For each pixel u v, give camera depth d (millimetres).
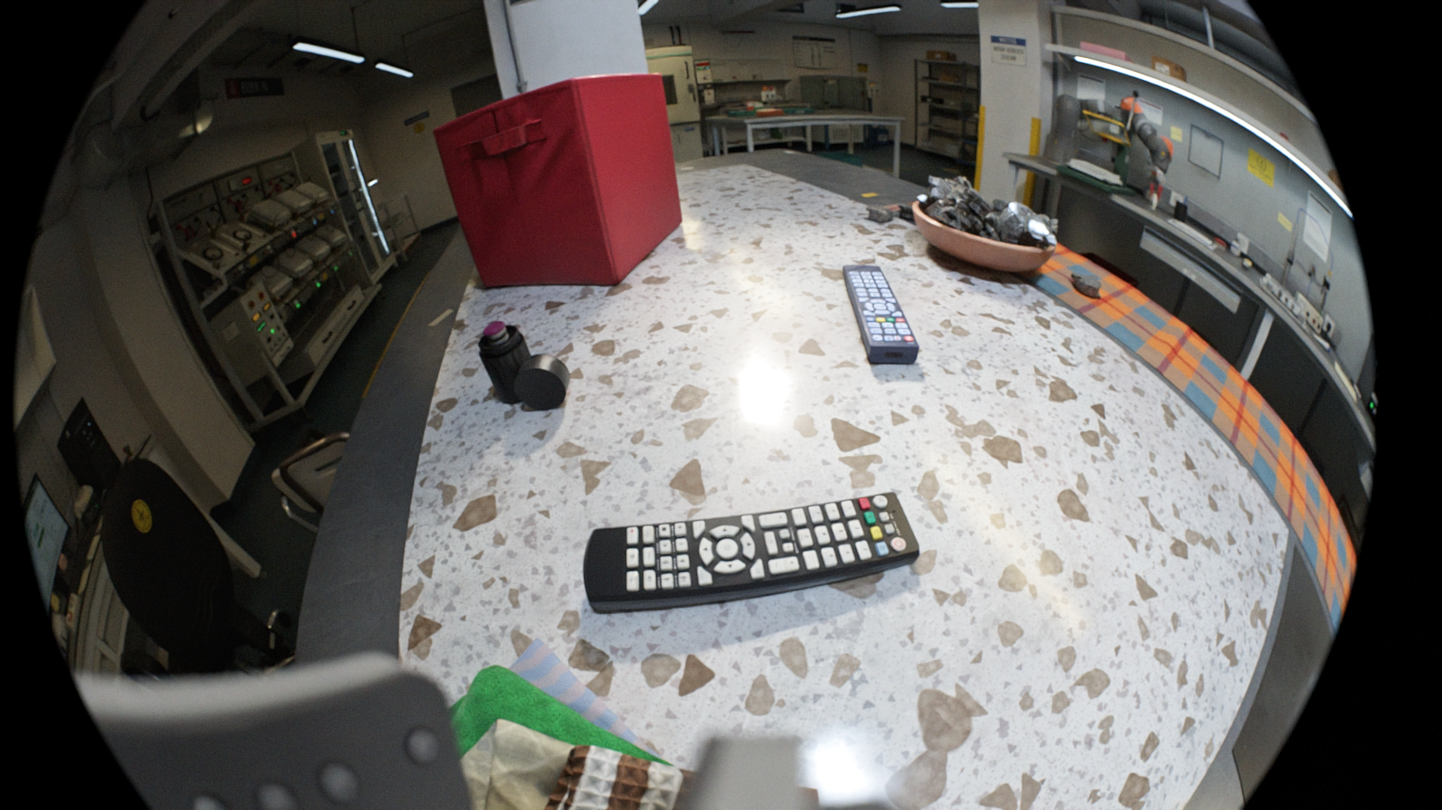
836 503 250
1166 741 69
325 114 2922
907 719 157
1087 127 1443
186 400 1138
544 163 462
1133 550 179
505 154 465
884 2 4856
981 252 455
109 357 549
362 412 427
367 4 1869
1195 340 329
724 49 5313
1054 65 1413
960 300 446
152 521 341
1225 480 172
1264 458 154
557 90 391
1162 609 137
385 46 3246
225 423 1474
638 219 584
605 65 1104
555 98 399
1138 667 120
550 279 594
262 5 467
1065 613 170
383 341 2645
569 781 128
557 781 131
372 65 3590
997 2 1370
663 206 657
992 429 292
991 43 1639
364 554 269
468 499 306
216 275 1234
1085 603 169
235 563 987
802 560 223
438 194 5307
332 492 326
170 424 980
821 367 378
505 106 417
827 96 5520
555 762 136
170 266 1065
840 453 300
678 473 305
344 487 330
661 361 414
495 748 132
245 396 1662
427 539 277
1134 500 206
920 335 399
